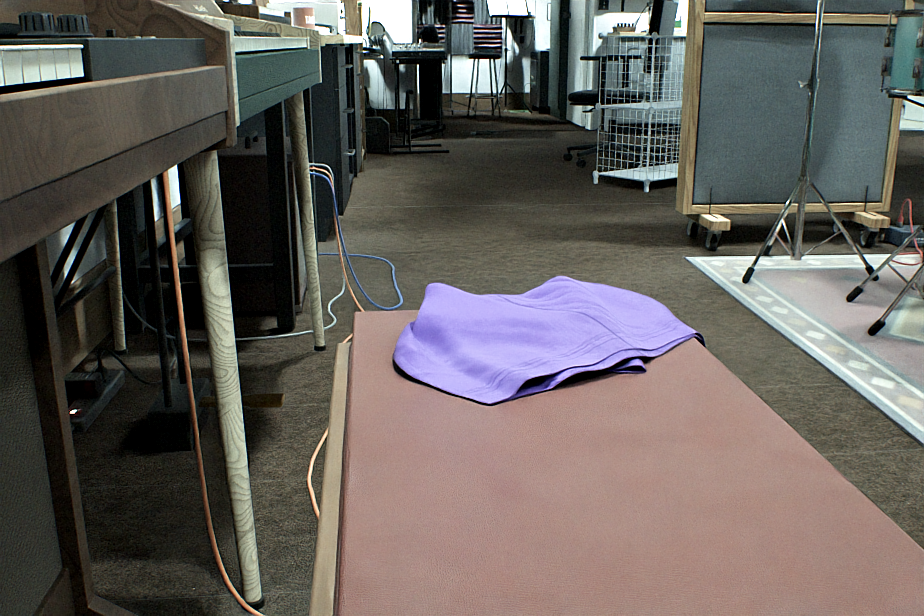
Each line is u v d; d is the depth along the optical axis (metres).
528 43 9.698
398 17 7.352
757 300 2.649
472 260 3.156
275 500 1.513
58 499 1.014
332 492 0.552
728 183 3.291
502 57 9.722
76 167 0.481
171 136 0.693
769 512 0.459
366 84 7.486
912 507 1.480
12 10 0.705
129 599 1.241
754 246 3.365
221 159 2.386
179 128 0.707
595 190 4.615
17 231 0.412
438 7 9.503
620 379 0.641
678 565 0.413
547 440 0.543
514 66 9.757
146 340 2.321
